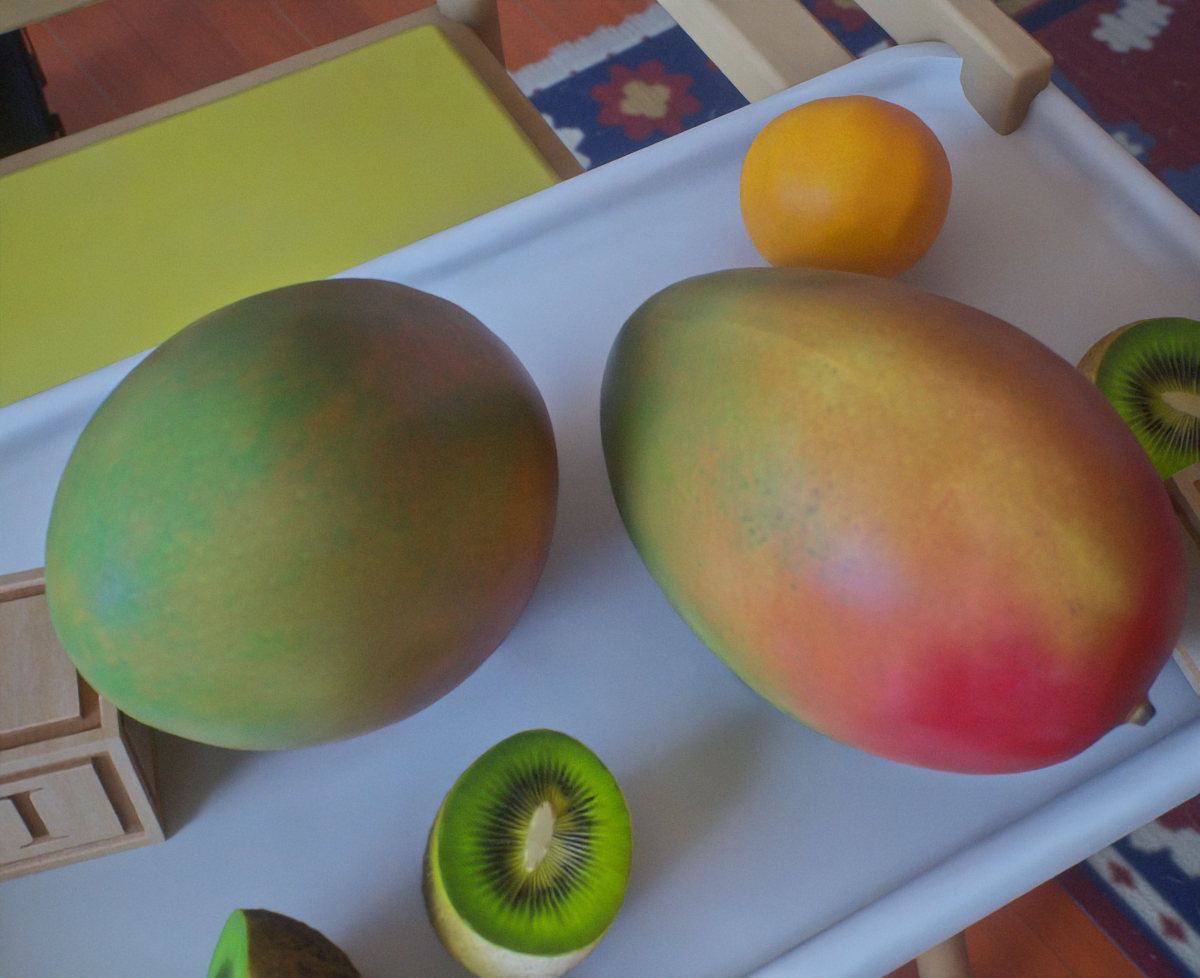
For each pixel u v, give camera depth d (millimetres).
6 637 403
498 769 398
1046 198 554
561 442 499
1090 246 542
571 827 396
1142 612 366
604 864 394
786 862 423
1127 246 541
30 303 743
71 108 1658
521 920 379
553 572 473
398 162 792
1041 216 550
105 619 338
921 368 367
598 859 394
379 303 378
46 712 391
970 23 565
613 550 477
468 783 393
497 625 397
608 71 1667
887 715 376
